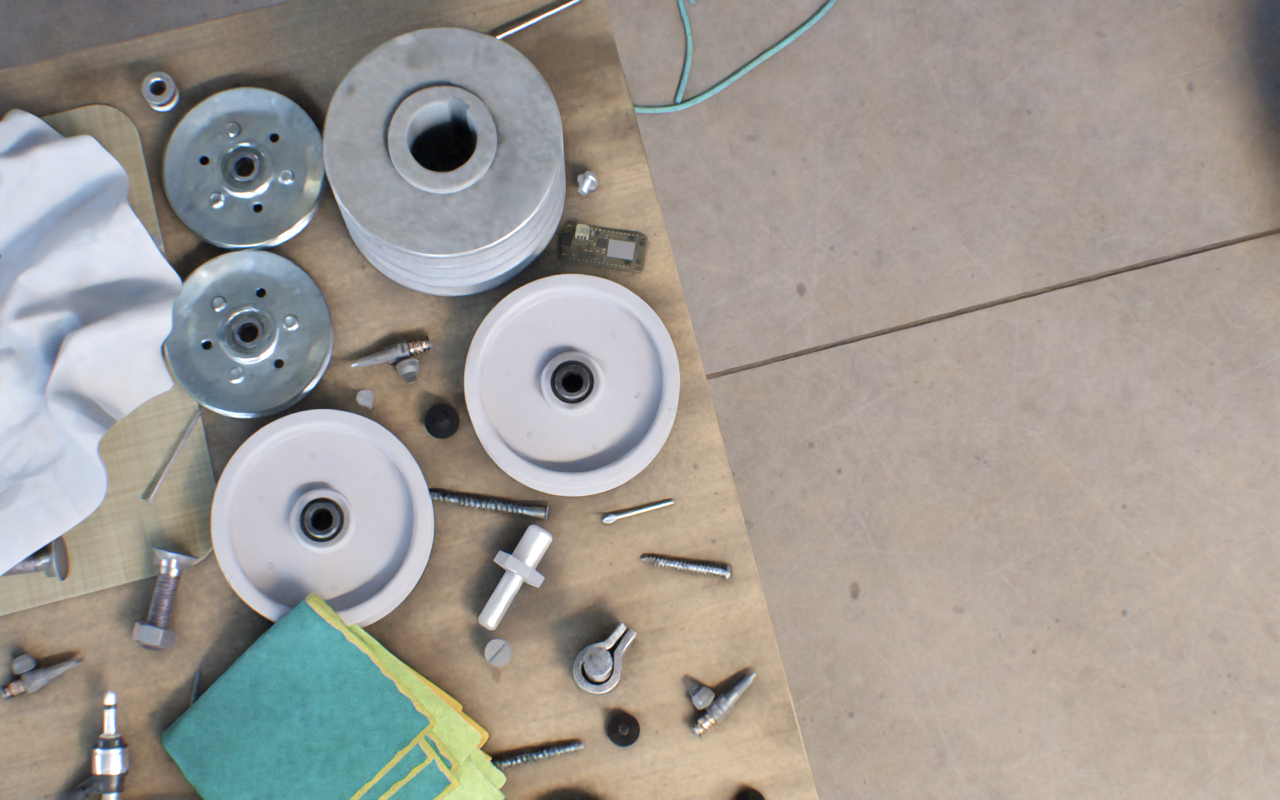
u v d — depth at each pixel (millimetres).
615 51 1314
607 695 1236
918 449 2141
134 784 1223
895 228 2186
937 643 2103
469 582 1248
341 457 1244
